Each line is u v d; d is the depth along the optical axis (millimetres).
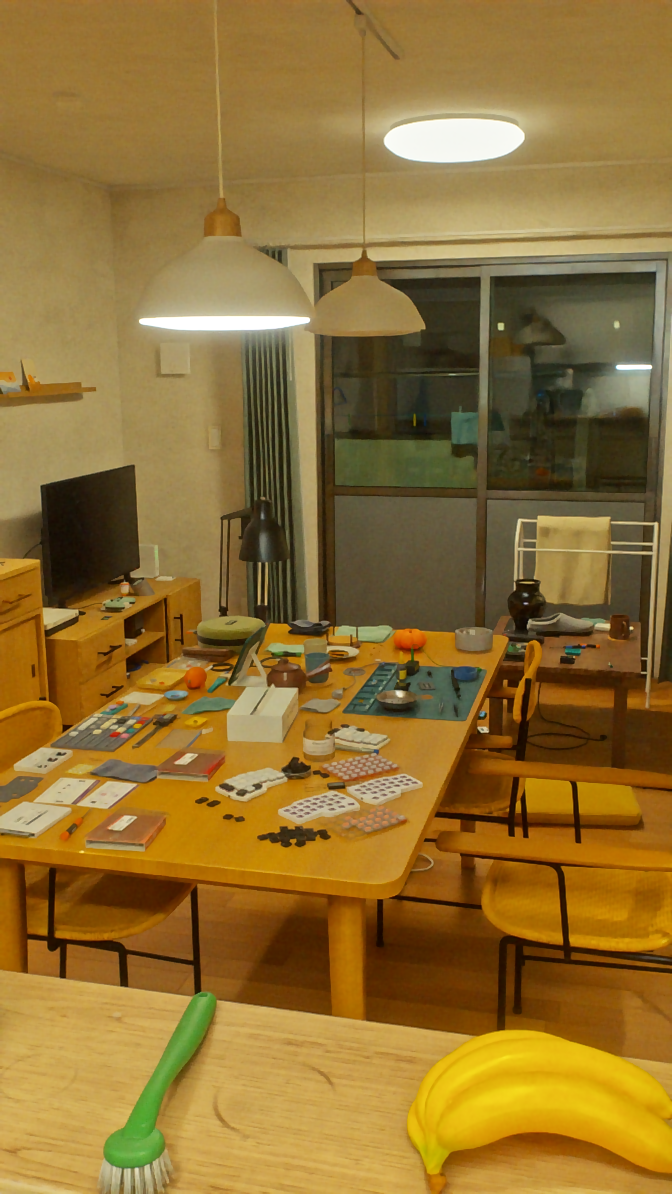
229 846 1978
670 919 2306
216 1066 912
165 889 2457
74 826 2045
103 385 5697
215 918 3200
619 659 4273
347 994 1986
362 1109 858
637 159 5027
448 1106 755
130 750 2465
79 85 3557
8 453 4859
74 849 1972
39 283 5049
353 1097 872
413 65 3355
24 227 4906
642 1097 777
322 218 5438
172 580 5664
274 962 2965
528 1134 828
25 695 4332
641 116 4119
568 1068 778
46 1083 893
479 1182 781
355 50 3182
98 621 4803
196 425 5818
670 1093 872
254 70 3394
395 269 5470
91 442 5598
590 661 4250
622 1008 2741
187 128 4248
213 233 1909
